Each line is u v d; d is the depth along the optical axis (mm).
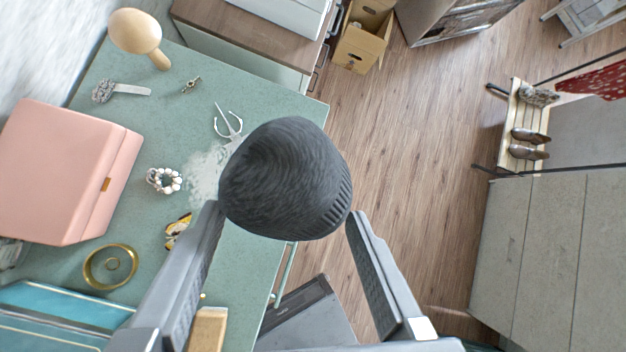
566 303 947
